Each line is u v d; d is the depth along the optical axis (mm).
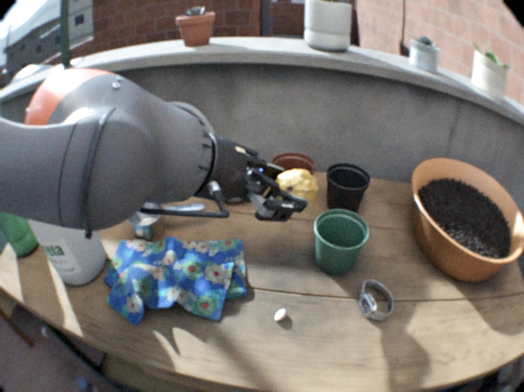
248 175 380
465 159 704
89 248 497
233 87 712
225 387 409
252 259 581
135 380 970
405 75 589
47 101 193
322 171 825
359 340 445
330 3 546
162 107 270
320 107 710
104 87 209
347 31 603
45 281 508
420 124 678
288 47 656
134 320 465
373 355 421
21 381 873
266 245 607
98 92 203
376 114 690
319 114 722
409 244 600
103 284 522
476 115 612
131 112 216
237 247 597
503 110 549
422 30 2351
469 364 363
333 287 529
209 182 327
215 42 721
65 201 185
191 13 639
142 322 469
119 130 194
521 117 532
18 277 502
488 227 542
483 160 687
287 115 740
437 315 462
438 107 635
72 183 181
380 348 429
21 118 853
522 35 574
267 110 740
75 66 730
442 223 559
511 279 488
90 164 180
